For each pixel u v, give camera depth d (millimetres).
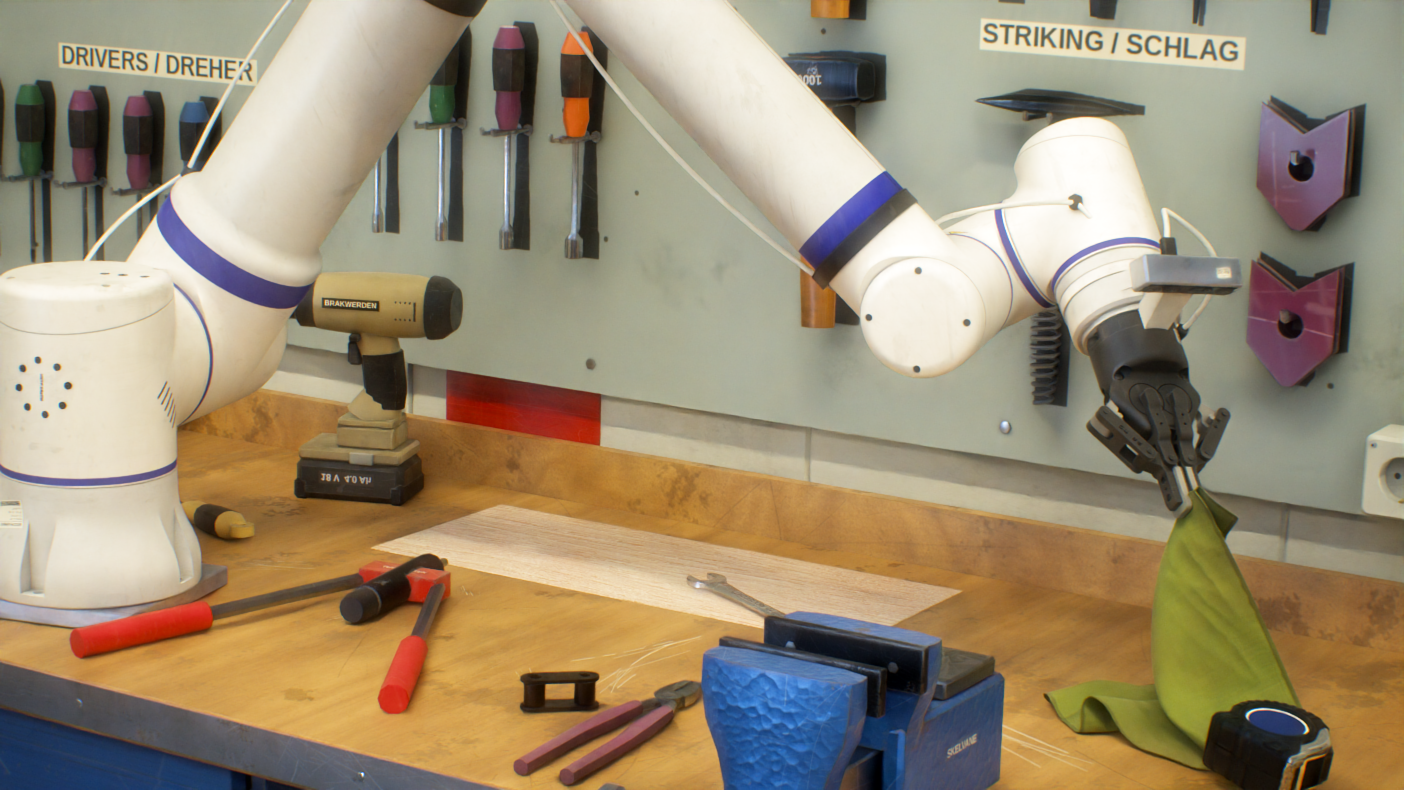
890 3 2676
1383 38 2426
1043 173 2393
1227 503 2599
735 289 2823
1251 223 2519
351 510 2914
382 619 2538
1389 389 2476
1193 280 2255
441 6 2499
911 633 1943
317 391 3167
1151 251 2342
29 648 2426
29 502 2486
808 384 2796
